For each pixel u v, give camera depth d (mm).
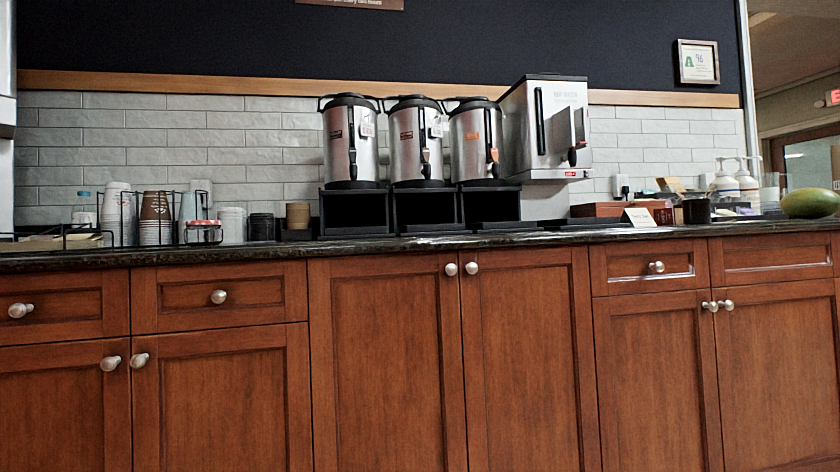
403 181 1094
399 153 1107
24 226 1142
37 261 607
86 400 642
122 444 642
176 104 1251
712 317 883
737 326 901
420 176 1078
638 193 1474
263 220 1047
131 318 654
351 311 732
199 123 1261
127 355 650
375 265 738
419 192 1061
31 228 1146
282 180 1303
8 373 619
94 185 1196
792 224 903
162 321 663
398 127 1110
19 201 1154
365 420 728
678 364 865
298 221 1064
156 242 998
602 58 1576
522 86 1121
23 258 611
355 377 728
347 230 913
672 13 1654
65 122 1187
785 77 3887
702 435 866
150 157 1229
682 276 870
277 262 704
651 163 1588
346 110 1047
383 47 1401
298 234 1054
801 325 937
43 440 628
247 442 686
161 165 1235
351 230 915
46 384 632
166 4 1267
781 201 1119
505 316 791
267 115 1304
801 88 3958
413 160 1082
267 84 1297
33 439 625
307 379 704
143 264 640
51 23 1200
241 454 684
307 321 714
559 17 1547
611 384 822
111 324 648
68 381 638
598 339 821
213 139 1267
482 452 761
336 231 908
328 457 704
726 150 1665
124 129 1218
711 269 885
